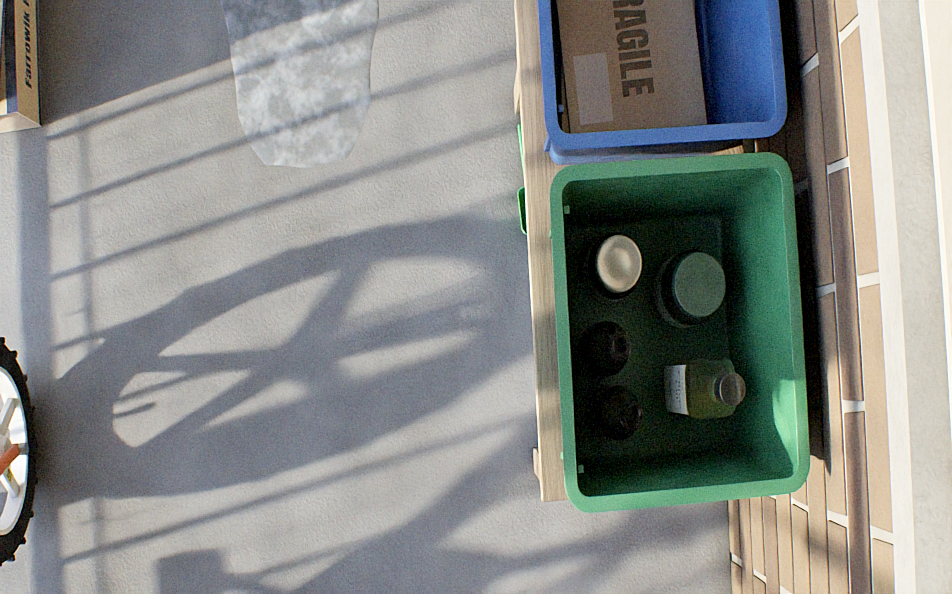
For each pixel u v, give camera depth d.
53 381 1.816
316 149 1.830
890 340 0.972
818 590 1.322
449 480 1.809
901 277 0.941
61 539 1.804
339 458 1.810
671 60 1.512
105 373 1.816
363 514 1.806
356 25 1.839
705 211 1.498
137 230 1.827
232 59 1.838
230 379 1.816
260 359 1.817
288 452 1.811
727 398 1.219
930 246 0.938
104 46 1.840
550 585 1.801
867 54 0.987
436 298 1.821
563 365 1.252
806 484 1.371
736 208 1.440
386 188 1.829
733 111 1.432
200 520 1.806
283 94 1.834
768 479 1.250
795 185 1.361
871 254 1.099
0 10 1.714
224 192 1.829
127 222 1.827
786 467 1.280
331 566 1.803
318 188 1.829
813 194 1.279
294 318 1.820
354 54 1.837
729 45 1.431
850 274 1.166
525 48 1.536
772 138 1.439
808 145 1.287
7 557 1.656
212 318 1.820
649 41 1.513
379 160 1.831
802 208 1.324
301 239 1.826
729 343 1.507
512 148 1.832
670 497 1.246
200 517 1.806
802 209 1.324
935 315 0.935
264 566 1.803
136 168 1.831
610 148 1.384
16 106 1.725
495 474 1.809
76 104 1.836
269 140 1.831
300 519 1.806
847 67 1.135
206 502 1.807
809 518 1.352
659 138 1.263
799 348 1.253
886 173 0.960
